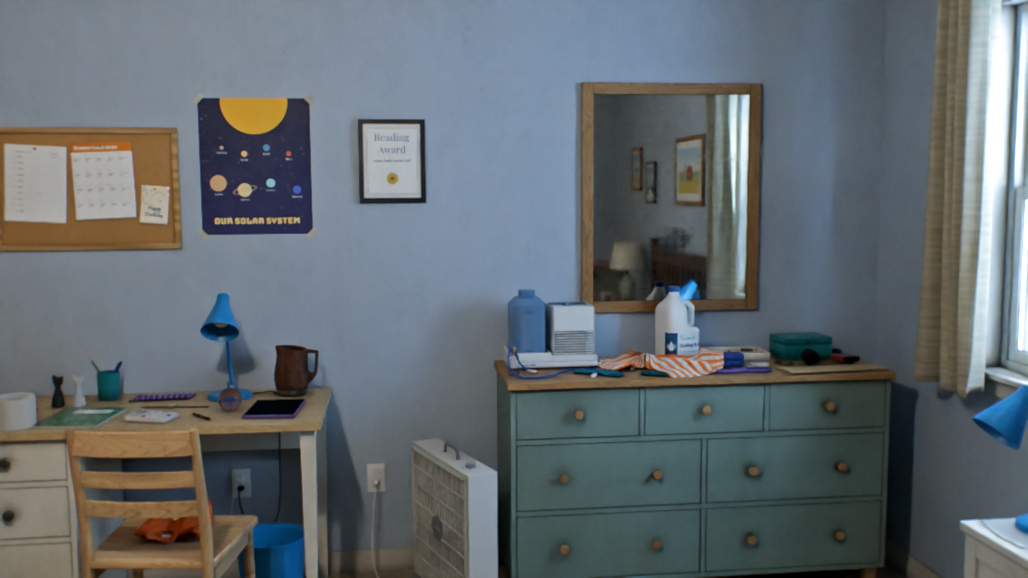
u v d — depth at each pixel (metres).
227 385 3.635
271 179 3.689
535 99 3.778
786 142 3.917
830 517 3.595
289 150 3.686
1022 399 2.530
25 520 3.149
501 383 3.689
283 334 3.755
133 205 3.627
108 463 3.536
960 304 3.132
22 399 3.137
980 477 3.332
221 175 3.665
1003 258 3.275
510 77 3.758
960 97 3.140
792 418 3.537
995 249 3.268
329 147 3.703
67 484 3.152
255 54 3.636
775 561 3.587
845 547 3.615
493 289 3.835
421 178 3.737
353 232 3.747
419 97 3.724
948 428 3.521
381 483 3.856
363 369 3.806
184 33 3.598
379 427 3.837
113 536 2.991
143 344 3.696
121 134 3.597
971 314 3.107
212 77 3.626
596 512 3.482
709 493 3.529
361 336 3.792
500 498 3.803
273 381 3.769
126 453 2.671
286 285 3.737
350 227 3.744
